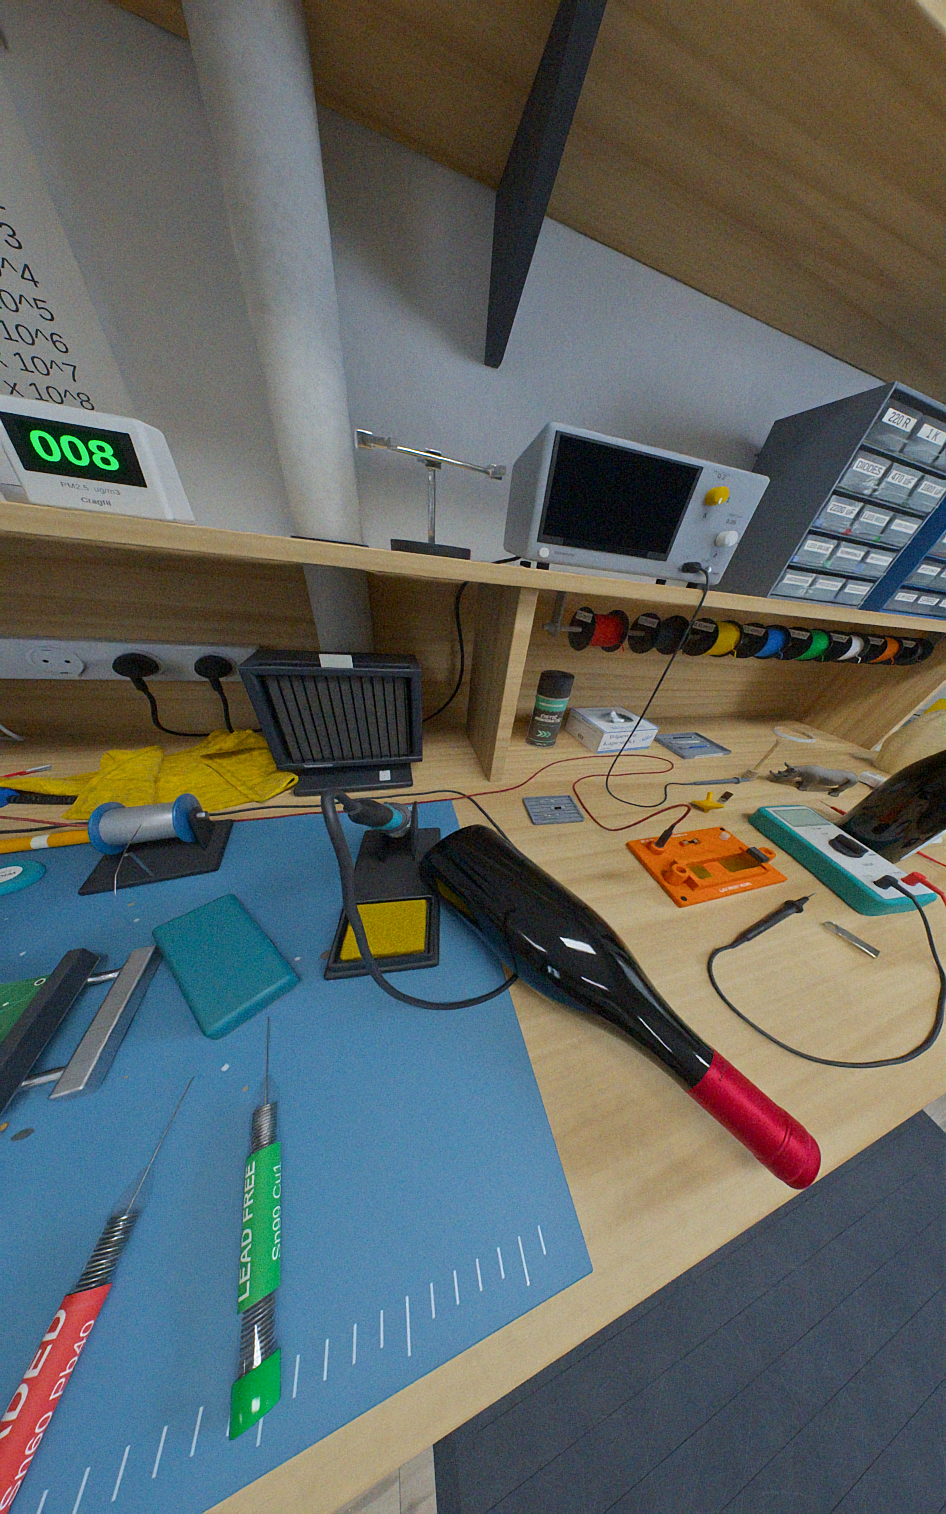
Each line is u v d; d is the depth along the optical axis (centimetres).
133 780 39.4
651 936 32.1
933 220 30.2
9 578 38.8
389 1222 16.7
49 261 28.6
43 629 42.5
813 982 29.9
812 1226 58.6
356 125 28.5
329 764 44.4
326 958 27.1
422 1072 21.7
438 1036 23.5
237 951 24.6
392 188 30.8
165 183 28.0
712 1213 18.2
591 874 38.0
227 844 35.9
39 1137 17.8
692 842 43.4
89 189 27.3
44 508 21.2
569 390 42.9
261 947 25.0
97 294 30.2
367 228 31.8
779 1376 47.0
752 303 41.0
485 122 27.3
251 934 25.8
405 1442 12.7
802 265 35.6
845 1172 64.7
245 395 36.1
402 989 25.8
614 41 22.4
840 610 45.9
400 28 23.0
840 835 42.2
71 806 37.4
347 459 36.2
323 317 29.6
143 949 24.9
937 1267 56.3
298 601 48.1
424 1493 39.1
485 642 47.4
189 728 55.4
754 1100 19.5
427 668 60.0
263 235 26.0
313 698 38.9
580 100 25.3
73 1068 19.1
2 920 26.9
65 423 22.1
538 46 23.0
